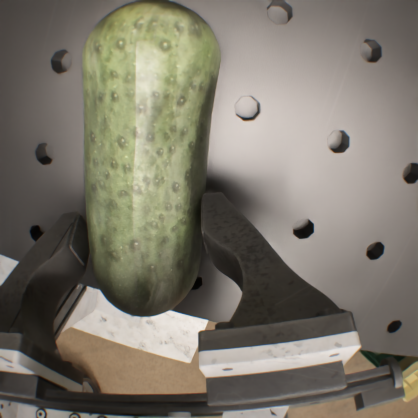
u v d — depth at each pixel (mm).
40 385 87
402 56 137
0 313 100
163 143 109
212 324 1129
